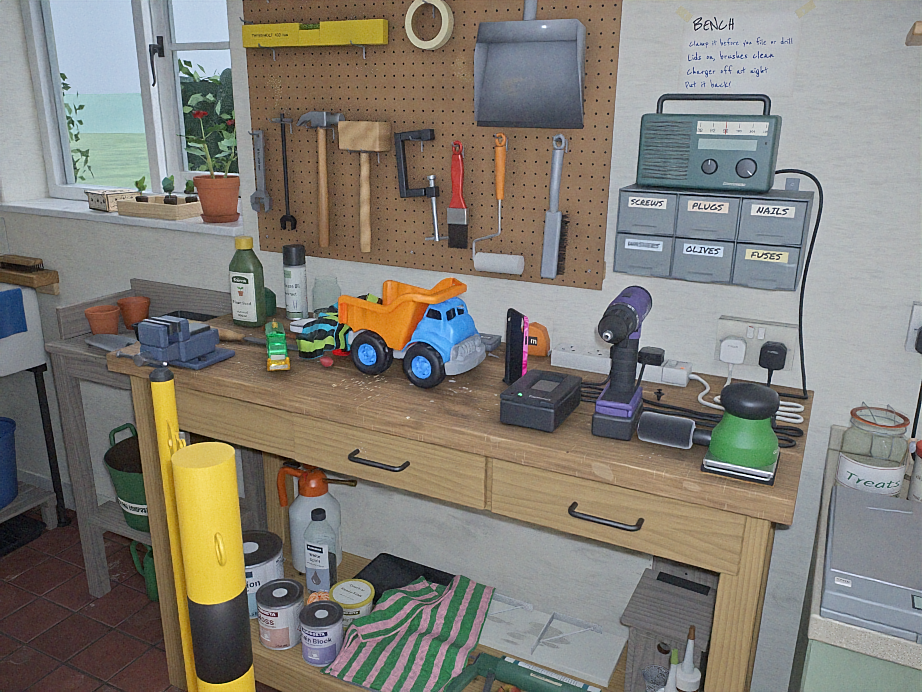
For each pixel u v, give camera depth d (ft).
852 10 4.329
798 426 4.353
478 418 4.415
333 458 4.842
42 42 8.218
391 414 4.461
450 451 4.412
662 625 5.090
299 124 6.002
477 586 6.446
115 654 6.778
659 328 5.336
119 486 6.882
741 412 3.666
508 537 6.413
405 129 5.721
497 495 4.346
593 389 4.886
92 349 6.617
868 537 3.675
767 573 5.175
